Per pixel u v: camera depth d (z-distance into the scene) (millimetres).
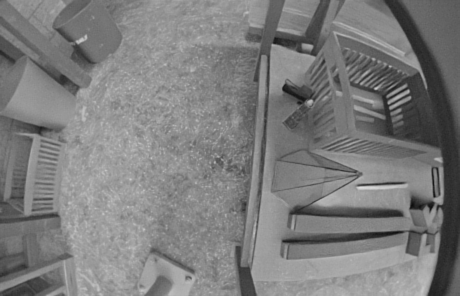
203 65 802
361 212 474
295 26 698
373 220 430
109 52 789
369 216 471
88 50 683
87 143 720
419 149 322
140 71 795
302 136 515
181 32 848
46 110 552
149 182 696
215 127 743
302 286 622
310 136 503
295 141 511
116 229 652
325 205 478
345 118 323
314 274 437
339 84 547
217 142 730
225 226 671
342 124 334
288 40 850
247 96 773
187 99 766
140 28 861
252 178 507
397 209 474
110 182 690
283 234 462
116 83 782
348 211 474
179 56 813
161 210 676
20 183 590
